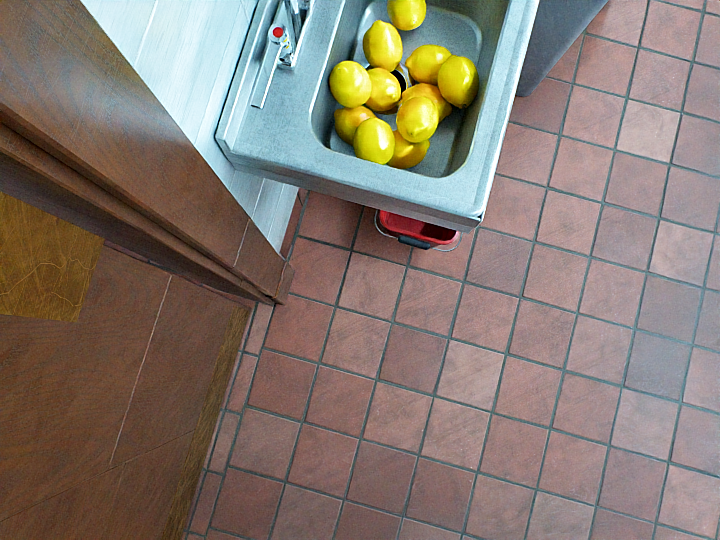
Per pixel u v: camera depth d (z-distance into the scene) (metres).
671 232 1.711
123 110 0.482
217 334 1.356
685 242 1.708
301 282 1.687
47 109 0.384
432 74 0.930
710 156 1.742
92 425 0.800
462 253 1.700
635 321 1.679
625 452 1.630
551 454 1.629
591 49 1.785
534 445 1.631
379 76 0.914
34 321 0.589
